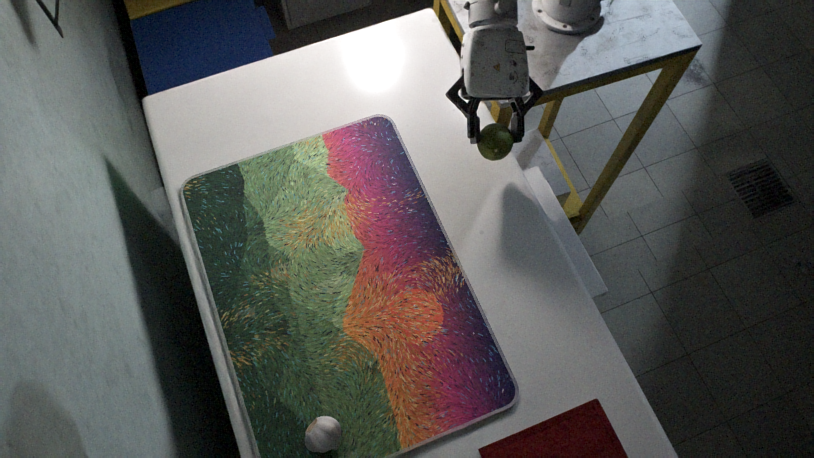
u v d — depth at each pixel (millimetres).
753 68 2160
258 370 887
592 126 2063
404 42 1129
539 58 1096
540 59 1095
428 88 1088
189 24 1689
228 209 989
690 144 2035
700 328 1787
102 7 1626
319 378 882
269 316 919
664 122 2069
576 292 938
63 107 980
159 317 1095
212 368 1369
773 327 1787
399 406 867
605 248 1887
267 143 1043
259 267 950
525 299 933
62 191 841
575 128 2059
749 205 2072
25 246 667
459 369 887
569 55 1099
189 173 1020
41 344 622
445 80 1095
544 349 903
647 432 856
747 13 2260
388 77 1097
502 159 1030
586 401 873
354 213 986
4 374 535
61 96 990
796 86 2129
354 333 909
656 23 1128
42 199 761
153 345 999
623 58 1096
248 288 936
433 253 959
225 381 886
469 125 946
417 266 950
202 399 1182
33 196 737
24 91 832
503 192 1006
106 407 725
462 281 941
